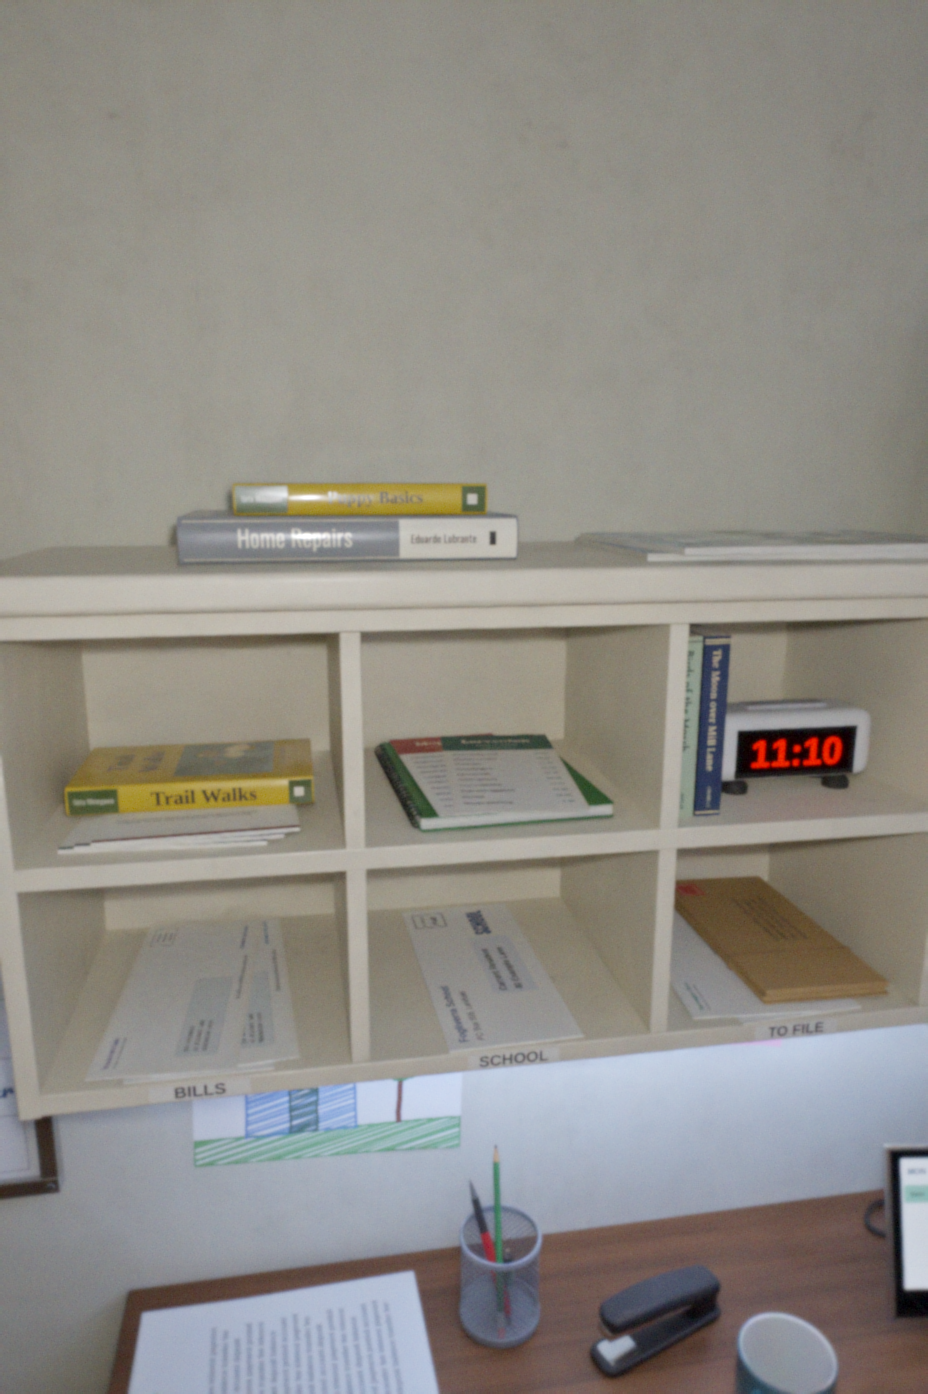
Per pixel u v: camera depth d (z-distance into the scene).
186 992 0.791
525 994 0.793
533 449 0.890
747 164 0.866
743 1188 1.126
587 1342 0.950
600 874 0.846
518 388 0.876
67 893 0.764
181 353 0.821
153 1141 0.982
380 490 0.674
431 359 0.857
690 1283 0.958
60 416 0.816
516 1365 0.926
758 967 0.807
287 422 0.848
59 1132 0.958
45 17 0.750
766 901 0.938
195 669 0.871
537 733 0.941
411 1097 1.021
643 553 0.694
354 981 0.686
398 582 0.611
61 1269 0.996
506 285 0.854
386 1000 0.786
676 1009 0.773
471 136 0.822
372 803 0.756
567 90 0.827
